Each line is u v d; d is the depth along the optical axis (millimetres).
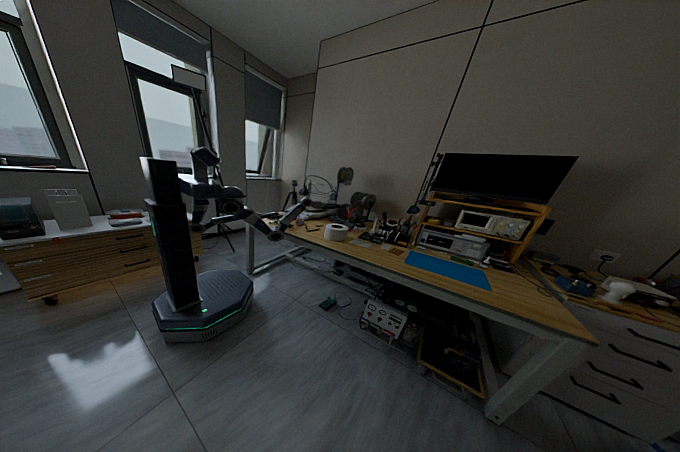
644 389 714
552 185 992
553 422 797
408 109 1430
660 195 925
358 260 935
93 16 1172
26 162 1265
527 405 850
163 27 1467
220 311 975
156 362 865
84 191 1388
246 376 847
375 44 1446
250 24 1568
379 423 733
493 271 943
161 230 768
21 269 950
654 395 704
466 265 981
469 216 1070
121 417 674
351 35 1524
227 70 1860
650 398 711
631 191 968
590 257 1091
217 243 2198
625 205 989
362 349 1041
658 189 924
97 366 825
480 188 1162
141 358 876
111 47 1265
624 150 950
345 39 1557
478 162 1136
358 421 732
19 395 704
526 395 674
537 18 998
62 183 1296
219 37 1718
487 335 1237
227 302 1038
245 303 1131
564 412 838
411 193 1567
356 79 1587
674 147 874
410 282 819
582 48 945
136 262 1334
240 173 2365
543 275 960
